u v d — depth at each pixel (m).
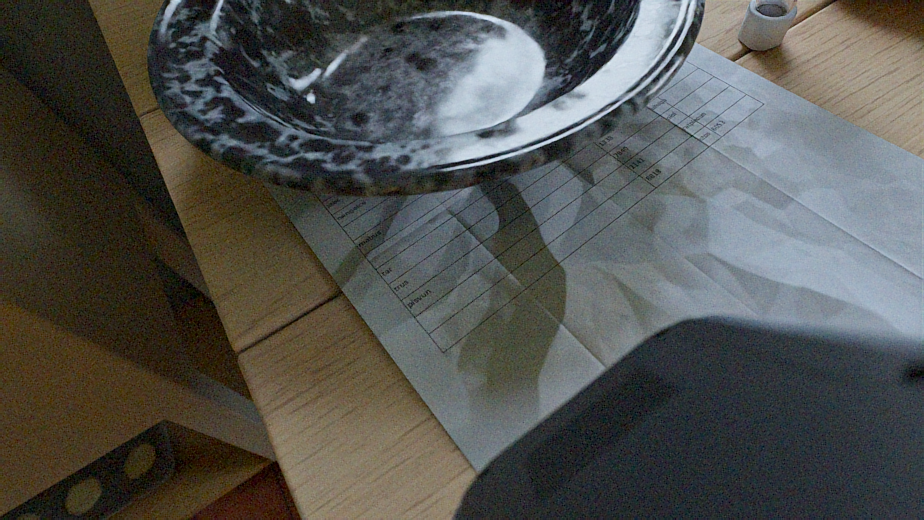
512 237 0.192
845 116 0.212
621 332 0.168
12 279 0.368
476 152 0.153
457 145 0.157
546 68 0.241
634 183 0.201
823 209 0.187
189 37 0.202
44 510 0.782
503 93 0.235
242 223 0.209
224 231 0.207
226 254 0.201
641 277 0.178
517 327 0.172
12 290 0.361
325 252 0.196
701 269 0.178
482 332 0.172
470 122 0.226
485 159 0.148
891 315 0.163
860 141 0.203
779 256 0.178
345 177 0.148
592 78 0.170
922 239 0.177
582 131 0.151
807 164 0.199
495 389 0.161
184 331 0.936
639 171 0.205
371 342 0.174
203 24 0.208
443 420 0.157
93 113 0.685
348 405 0.163
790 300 0.168
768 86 0.225
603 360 0.163
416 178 0.146
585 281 0.179
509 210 0.199
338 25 0.264
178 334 0.586
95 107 0.681
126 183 0.731
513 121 0.162
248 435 0.670
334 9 0.264
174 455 0.812
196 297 1.023
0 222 0.396
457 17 0.272
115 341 0.447
